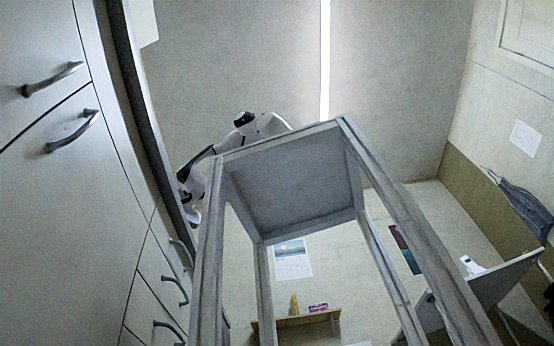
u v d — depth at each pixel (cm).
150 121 67.0
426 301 120.8
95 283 39.9
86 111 42.4
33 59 28.0
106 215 47.8
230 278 212.4
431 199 274.9
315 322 176.6
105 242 45.9
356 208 91.1
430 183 297.3
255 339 169.6
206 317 38.7
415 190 289.0
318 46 207.7
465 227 237.2
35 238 27.6
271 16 189.9
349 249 230.7
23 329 21.4
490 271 118.4
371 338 164.1
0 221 21.9
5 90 23.2
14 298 21.5
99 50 47.1
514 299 165.5
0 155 22.8
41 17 28.3
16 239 24.1
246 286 205.9
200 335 37.1
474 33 201.6
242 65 210.0
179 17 180.4
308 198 90.8
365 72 224.6
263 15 188.7
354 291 196.6
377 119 253.4
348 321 176.7
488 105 205.5
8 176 24.0
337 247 233.5
